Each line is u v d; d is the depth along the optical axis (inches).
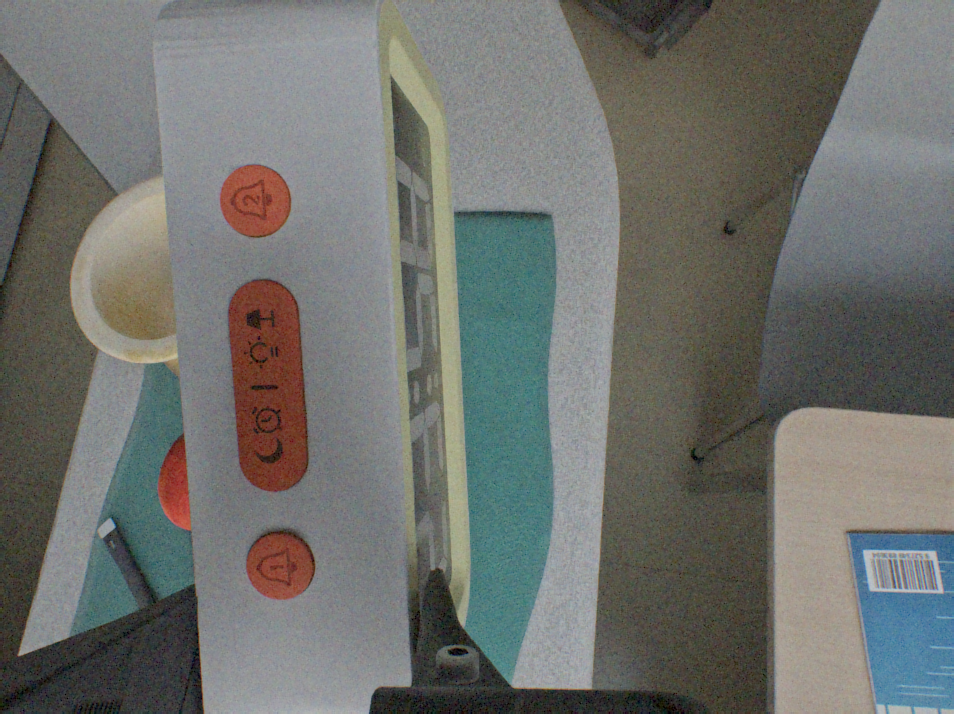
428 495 6.06
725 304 48.49
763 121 51.44
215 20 4.43
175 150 4.43
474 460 14.71
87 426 17.11
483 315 15.54
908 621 16.77
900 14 25.52
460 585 7.11
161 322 16.63
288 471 4.52
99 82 38.55
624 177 52.71
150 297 16.48
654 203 51.62
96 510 16.44
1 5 36.30
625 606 44.78
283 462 4.52
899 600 16.92
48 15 34.93
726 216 50.15
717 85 53.02
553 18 17.28
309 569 4.56
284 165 4.40
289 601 4.61
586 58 56.19
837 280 30.64
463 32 17.77
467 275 15.88
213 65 4.38
